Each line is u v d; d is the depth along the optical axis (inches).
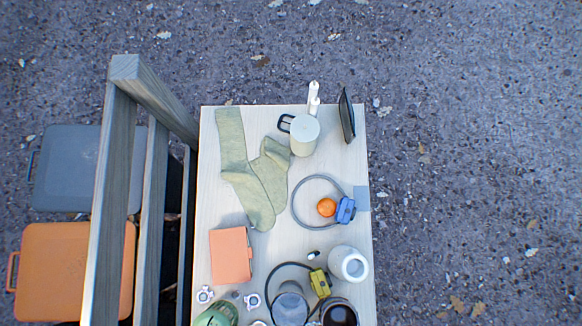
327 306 28.25
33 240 38.83
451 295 58.96
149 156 35.39
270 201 35.28
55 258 38.30
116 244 27.73
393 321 58.13
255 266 34.02
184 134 41.85
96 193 25.86
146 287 33.30
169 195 51.75
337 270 28.68
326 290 31.57
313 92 29.64
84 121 66.64
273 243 34.50
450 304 58.56
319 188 35.68
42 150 41.39
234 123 36.94
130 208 39.78
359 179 35.85
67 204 39.85
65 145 41.24
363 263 27.63
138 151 41.20
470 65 68.47
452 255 60.42
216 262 32.59
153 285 35.00
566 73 67.93
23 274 38.10
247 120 37.40
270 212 35.01
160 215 37.23
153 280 35.03
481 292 58.99
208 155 36.57
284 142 36.81
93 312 24.26
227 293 33.48
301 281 33.67
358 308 33.06
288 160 35.85
